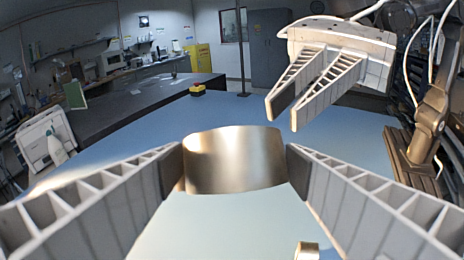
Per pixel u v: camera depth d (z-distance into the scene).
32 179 0.541
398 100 1.752
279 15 3.100
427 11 0.140
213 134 0.075
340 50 0.141
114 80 2.538
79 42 2.269
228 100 0.920
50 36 1.726
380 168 0.376
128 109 0.927
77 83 0.969
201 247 0.268
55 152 0.581
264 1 3.470
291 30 0.182
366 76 0.148
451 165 0.635
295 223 0.295
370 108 2.729
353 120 0.626
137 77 2.921
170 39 4.141
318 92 0.111
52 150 0.566
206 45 4.661
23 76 1.466
